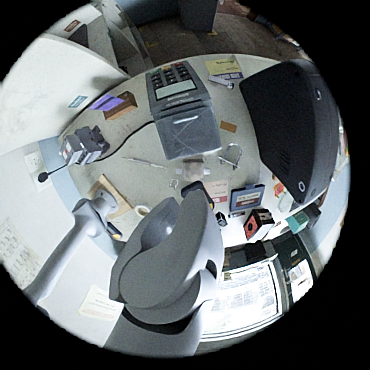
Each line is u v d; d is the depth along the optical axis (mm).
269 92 76
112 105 194
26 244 97
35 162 212
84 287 215
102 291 277
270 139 134
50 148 286
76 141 182
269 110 99
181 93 121
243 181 248
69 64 70
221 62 142
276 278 593
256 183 241
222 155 235
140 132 251
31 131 143
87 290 216
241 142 212
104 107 185
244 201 253
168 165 272
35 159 212
